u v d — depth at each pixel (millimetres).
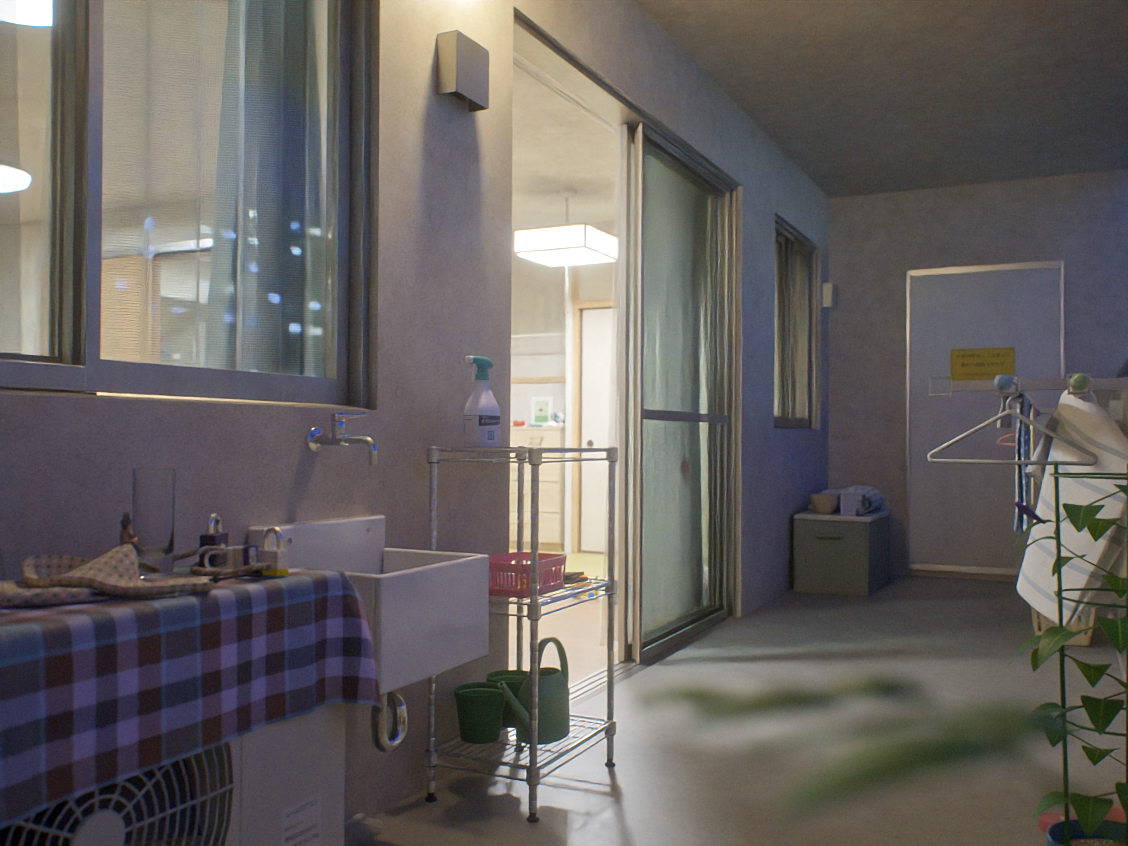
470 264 2585
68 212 1627
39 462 1501
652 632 3832
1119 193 5768
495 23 2698
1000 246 6044
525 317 8009
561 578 2508
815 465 6145
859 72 4264
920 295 6239
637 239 3778
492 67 2684
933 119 4883
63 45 1643
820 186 6186
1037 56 4078
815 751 2705
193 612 1284
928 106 4694
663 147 3945
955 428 6138
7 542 1455
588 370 7307
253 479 1895
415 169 2366
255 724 1384
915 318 6250
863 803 2322
